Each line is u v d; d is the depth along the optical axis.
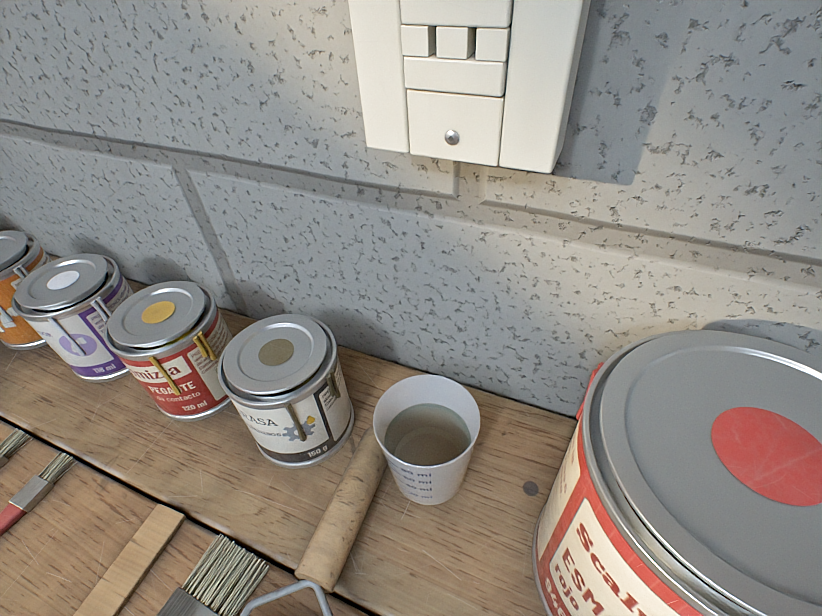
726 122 0.155
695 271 0.196
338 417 0.268
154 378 0.272
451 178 0.214
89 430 0.305
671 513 0.125
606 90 0.163
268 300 0.357
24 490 0.270
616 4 0.146
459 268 0.251
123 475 0.280
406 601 0.222
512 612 0.216
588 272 0.218
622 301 0.221
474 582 0.226
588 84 0.164
